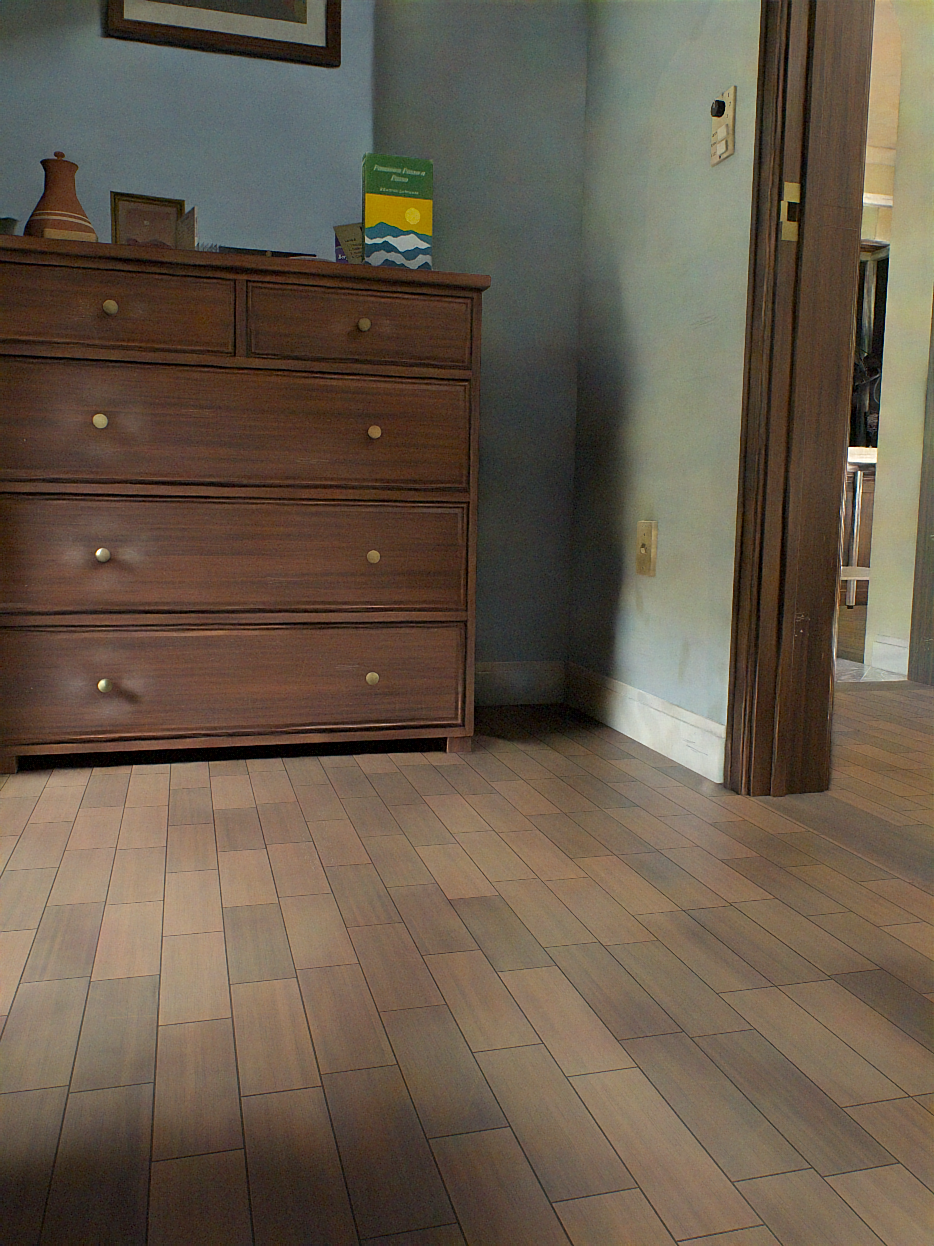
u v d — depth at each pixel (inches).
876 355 187.39
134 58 87.21
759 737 70.48
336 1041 37.50
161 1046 36.91
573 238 99.44
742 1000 41.26
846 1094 34.71
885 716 100.33
